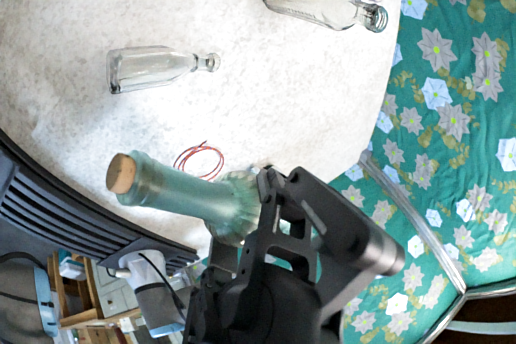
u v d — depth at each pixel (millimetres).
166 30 180
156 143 290
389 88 508
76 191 246
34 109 128
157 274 391
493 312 387
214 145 361
